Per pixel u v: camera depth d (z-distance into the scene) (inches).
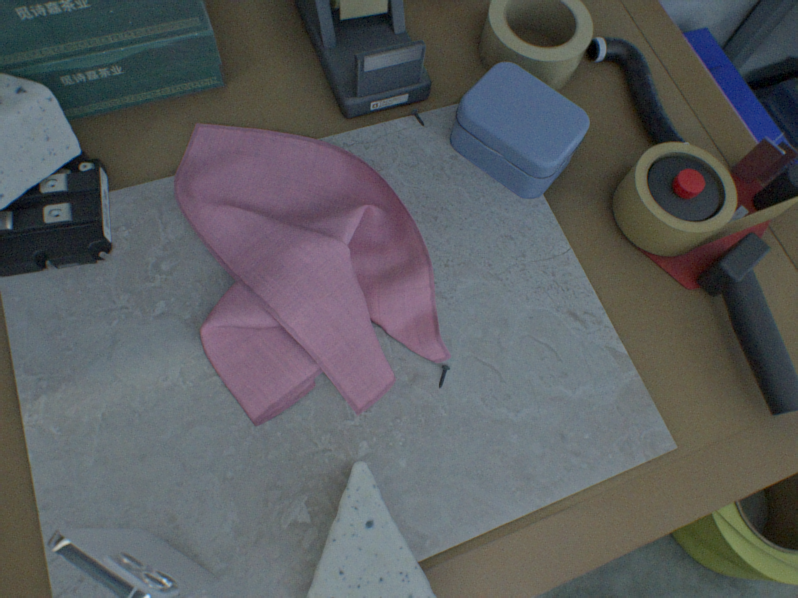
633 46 24.77
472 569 17.43
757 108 43.16
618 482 18.83
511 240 21.61
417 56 21.00
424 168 22.40
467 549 17.63
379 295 19.54
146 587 11.38
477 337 20.06
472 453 18.59
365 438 18.43
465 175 22.47
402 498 17.87
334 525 15.01
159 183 21.02
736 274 20.16
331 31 22.40
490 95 21.17
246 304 18.70
